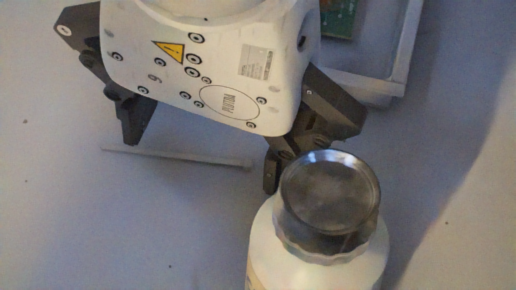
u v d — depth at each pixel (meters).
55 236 0.683
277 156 0.655
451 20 0.787
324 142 0.634
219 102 0.610
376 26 0.775
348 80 0.723
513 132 0.740
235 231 0.691
